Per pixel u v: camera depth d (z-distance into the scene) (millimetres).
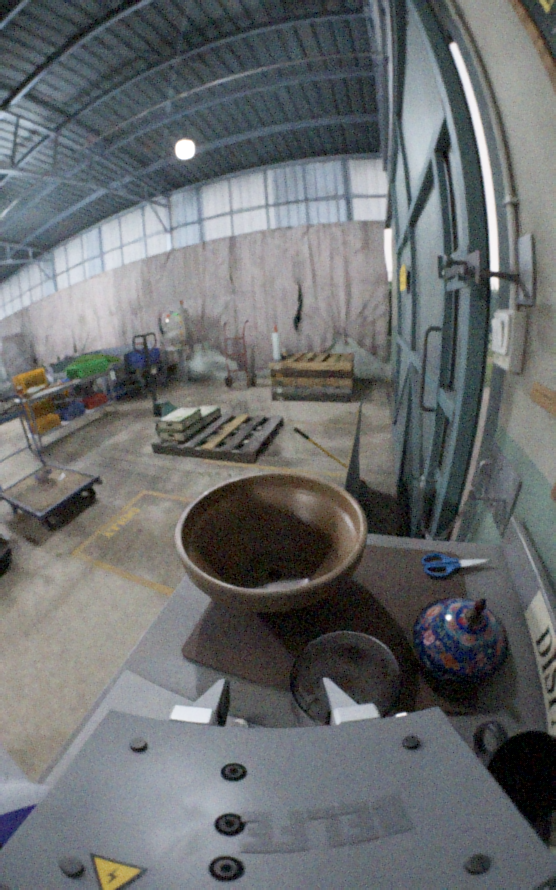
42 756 639
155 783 56
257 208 4794
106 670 1080
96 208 5207
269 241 4955
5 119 1681
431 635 325
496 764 169
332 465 2706
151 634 408
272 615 434
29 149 2559
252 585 481
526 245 382
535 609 318
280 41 1531
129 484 2639
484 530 656
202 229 5335
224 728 86
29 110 1754
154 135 3214
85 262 6385
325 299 5093
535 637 294
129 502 2368
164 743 74
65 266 6697
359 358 5411
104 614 1375
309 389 4432
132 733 77
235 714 298
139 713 288
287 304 5339
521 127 240
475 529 722
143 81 1983
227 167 4430
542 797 90
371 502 2155
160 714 290
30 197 3908
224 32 1362
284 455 2957
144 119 2792
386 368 5316
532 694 233
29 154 2600
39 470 2567
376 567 501
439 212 713
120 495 2474
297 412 4098
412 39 396
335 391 4327
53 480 2360
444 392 872
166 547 1870
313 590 330
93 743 67
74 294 6783
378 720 85
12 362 7013
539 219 317
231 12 1053
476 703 252
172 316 5668
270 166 4318
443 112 403
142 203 5299
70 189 4150
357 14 945
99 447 3519
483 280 538
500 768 162
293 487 569
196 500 507
